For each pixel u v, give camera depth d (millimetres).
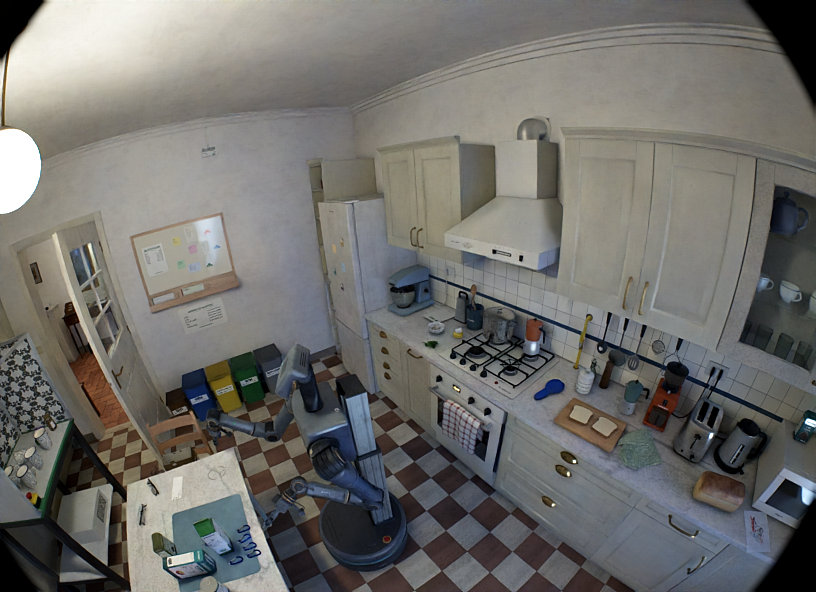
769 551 358
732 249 684
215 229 2572
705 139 639
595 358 1602
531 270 1839
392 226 2404
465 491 1934
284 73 1574
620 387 1464
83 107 988
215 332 2848
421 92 2103
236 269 2811
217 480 1276
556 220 1434
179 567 747
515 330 2083
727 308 739
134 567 747
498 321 1877
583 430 1228
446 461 2203
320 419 1089
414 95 2173
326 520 1552
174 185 2241
